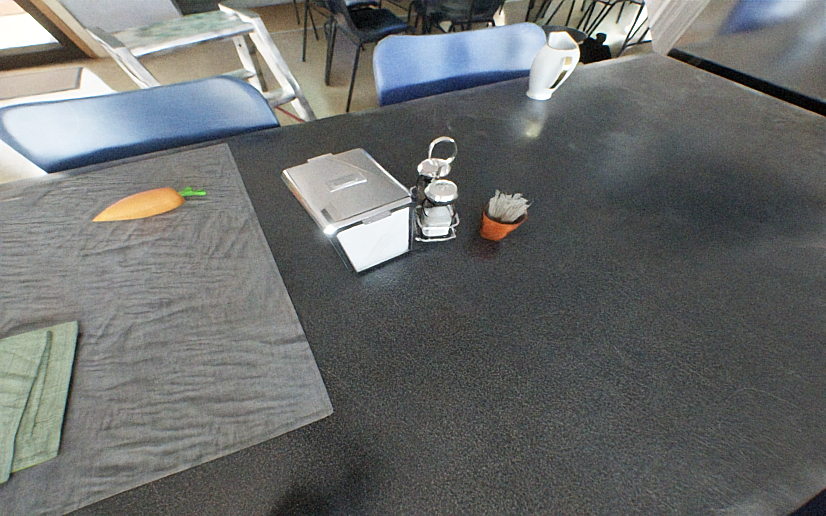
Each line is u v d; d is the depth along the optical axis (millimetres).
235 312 334
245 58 1059
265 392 286
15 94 1971
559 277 362
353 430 268
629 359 305
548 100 611
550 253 384
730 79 685
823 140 529
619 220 417
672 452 259
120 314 333
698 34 694
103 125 510
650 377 295
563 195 447
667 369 299
